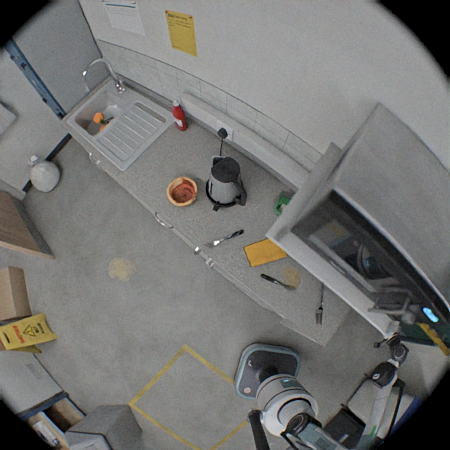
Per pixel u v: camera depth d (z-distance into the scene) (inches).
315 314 40.55
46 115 73.50
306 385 67.18
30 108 64.37
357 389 64.87
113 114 59.77
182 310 75.38
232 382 68.72
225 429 63.59
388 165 16.49
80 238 81.95
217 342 72.53
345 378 66.70
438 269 14.09
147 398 67.18
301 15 16.31
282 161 38.69
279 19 18.38
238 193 43.78
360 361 68.00
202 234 44.80
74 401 65.36
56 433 42.96
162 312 75.27
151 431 63.21
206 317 74.69
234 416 65.08
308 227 21.48
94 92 55.36
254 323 73.82
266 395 42.35
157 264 79.25
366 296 23.27
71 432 41.66
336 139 28.33
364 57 15.81
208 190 44.97
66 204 85.54
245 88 32.44
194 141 49.75
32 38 29.02
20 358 59.93
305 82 24.21
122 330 73.69
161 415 65.34
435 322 14.41
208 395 67.60
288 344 71.56
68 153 91.64
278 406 36.64
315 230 20.90
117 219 83.41
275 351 64.06
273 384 45.08
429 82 12.06
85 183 87.49
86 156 90.68
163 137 50.25
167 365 70.59
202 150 49.14
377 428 17.23
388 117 17.86
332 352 69.86
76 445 35.07
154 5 25.40
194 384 68.77
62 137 88.81
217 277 77.86
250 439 61.93
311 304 41.06
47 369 68.50
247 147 42.60
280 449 59.73
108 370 69.74
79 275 78.52
